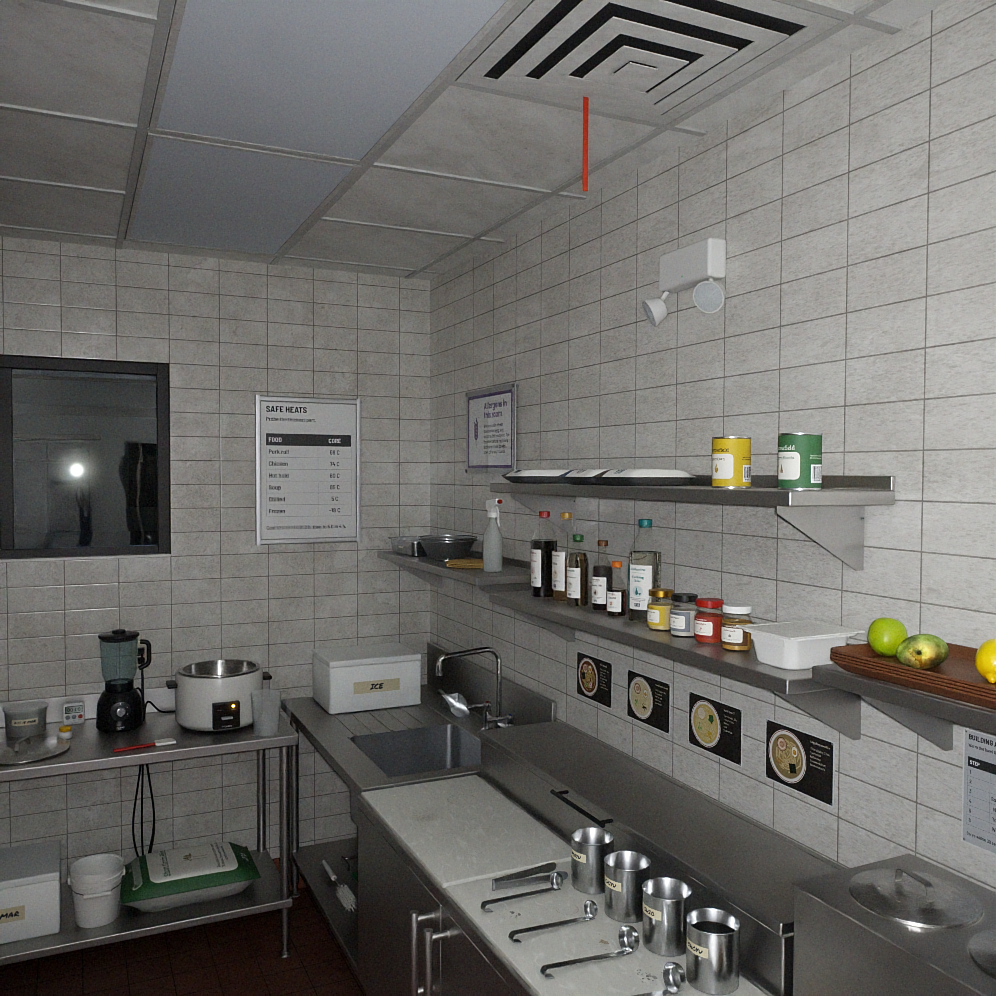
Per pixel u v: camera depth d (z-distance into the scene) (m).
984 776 1.641
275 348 3.873
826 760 1.987
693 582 2.412
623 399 2.711
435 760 3.511
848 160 1.916
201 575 3.770
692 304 2.404
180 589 3.736
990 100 1.619
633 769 2.568
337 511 4.007
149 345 3.655
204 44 1.860
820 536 1.831
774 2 1.686
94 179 2.749
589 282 2.882
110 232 3.357
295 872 3.896
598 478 2.346
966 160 1.664
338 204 2.995
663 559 2.534
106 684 3.417
